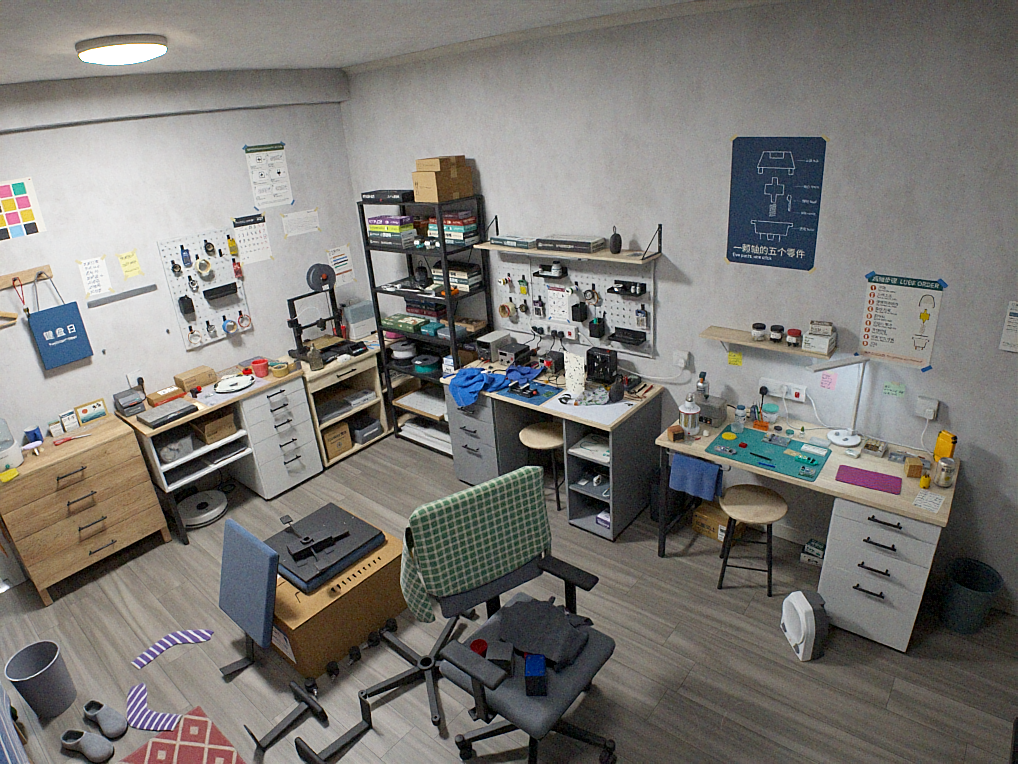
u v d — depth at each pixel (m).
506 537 2.235
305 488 4.126
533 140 3.445
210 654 2.797
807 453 2.711
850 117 2.407
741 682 2.473
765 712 2.331
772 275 2.856
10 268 3.026
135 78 3.191
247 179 3.977
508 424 3.734
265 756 2.294
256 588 2.571
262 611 2.541
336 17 2.373
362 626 2.804
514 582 2.304
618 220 3.283
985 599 2.452
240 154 3.901
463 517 2.122
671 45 2.764
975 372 2.431
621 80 2.984
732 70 2.636
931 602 2.757
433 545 2.082
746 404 3.179
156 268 3.640
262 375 3.908
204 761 2.269
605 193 3.274
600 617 2.881
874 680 2.406
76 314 3.288
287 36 2.675
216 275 3.930
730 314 3.063
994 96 2.065
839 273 2.657
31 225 3.062
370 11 2.328
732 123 2.722
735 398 3.208
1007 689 2.275
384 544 2.985
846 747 2.152
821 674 2.466
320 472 4.302
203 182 3.754
